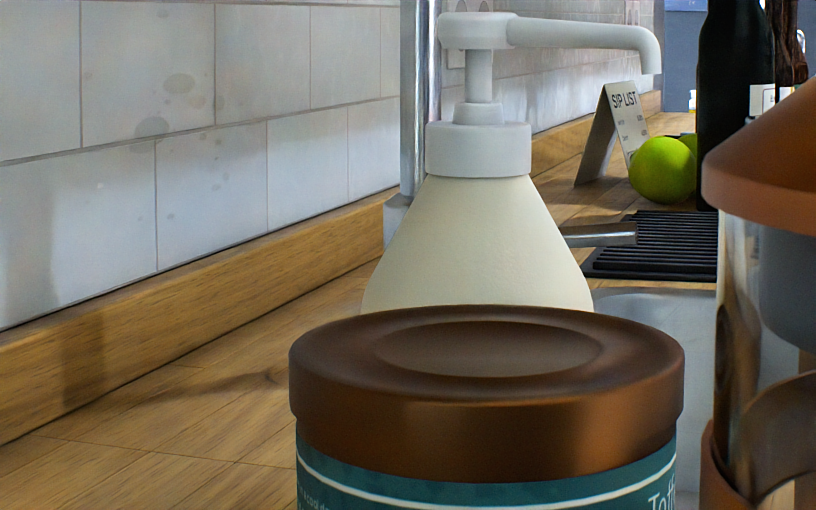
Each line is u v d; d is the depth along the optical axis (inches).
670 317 34.88
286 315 32.67
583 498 11.10
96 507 19.26
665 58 263.05
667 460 11.97
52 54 24.35
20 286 23.39
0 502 19.26
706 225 45.13
